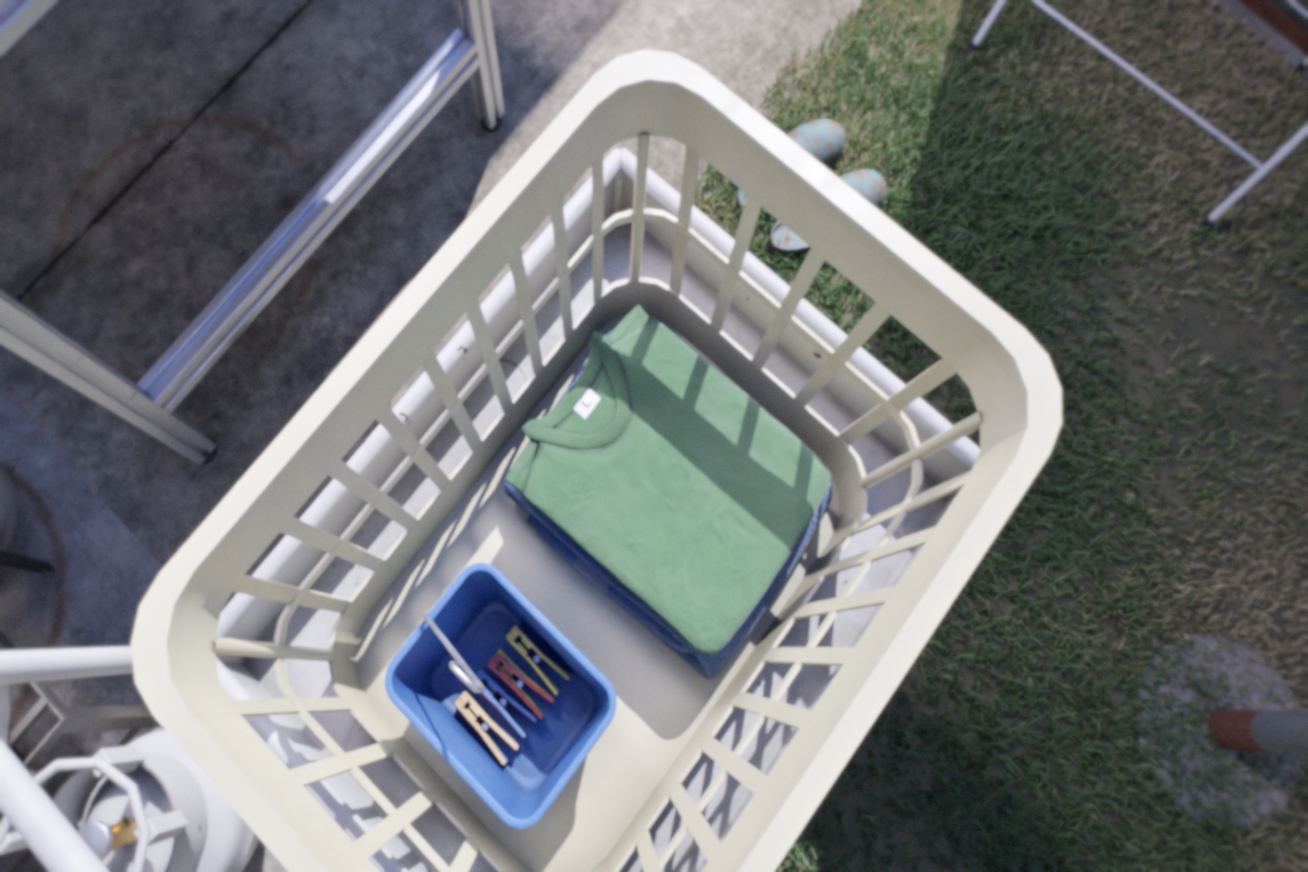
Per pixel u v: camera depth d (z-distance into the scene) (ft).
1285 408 4.495
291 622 2.341
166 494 4.485
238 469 4.509
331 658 2.144
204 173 4.922
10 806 1.203
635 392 2.209
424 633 1.977
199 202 4.879
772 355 2.496
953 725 4.110
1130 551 4.332
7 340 2.945
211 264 4.788
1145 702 4.139
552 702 2.188
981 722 4.113
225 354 4.661
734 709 2.268
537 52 5.071
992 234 4.635
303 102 5.020
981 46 5.009
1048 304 4.604
